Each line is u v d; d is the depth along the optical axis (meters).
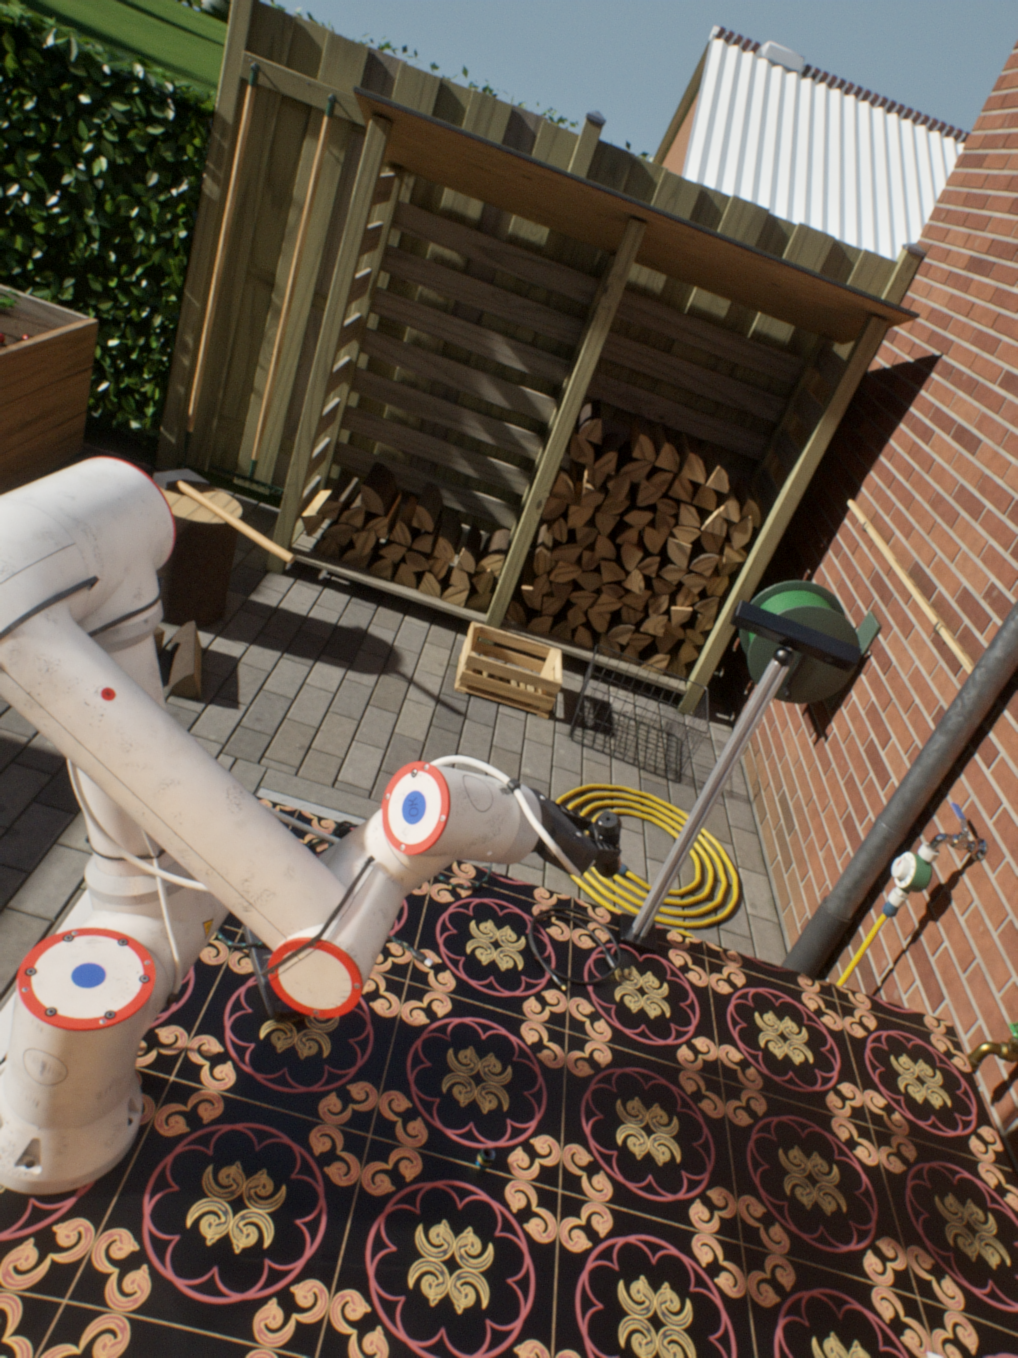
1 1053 1.038
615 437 3.776
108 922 0.966
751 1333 1.060
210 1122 1.050
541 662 3.739
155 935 0.974
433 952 1.360
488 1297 0.996
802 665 3.025
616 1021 1.371
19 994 0.865
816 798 3.064
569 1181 1.137
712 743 3.867
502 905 1.487
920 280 3.637
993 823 2.151
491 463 4.102
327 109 3.470
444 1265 1.007
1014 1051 1.786
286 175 3.701
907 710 2.682
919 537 2.953
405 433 4.064
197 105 3.566
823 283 3.147
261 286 3.886
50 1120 0.910
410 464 4.185
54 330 3.579
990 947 2.028
